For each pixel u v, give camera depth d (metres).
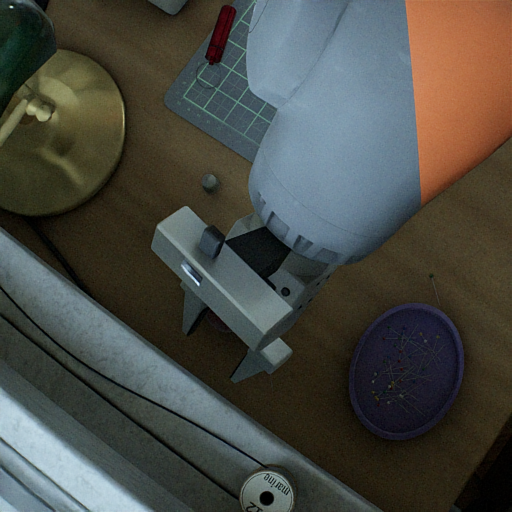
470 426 0.741
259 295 0.442
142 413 0.488
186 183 0.783
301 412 0.744
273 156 0.462
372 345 0.741
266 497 0.471
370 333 0.742
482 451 0.736
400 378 0.735
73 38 0.812
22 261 0.505
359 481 0.733
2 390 0.404
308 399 0.746
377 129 0.405
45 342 0.496
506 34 0.389
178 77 0.800
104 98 0.776
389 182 0.433
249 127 0.790
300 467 0.482
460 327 0.757
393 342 0.741
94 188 0.769
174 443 0.485
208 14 0.814
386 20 0.386
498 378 0.748
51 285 0.502
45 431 0.399
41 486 0.394
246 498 0.447
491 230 0.772
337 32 0.390
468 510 1.139
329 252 0.481
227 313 0.445
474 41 0.387
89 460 0.398
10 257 0.506
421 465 0.735
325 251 0.480
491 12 0.388
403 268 0.767
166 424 0.487
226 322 0.451
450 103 0.396
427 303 0.761
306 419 0.743
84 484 0.394
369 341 0.741
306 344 0.755
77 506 0.392
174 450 0.486
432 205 0.777
